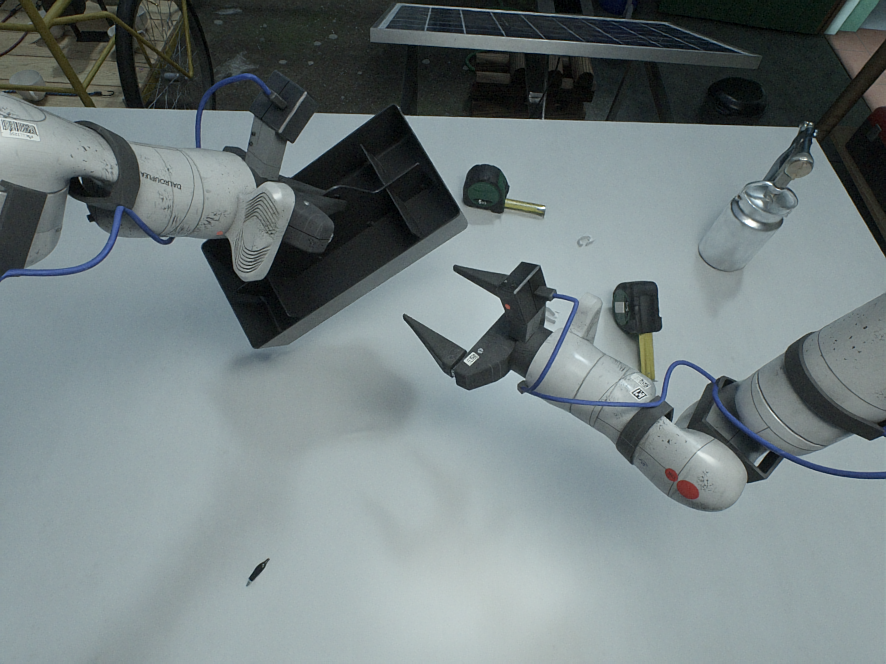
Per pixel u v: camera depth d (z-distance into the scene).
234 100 2.291
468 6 2.780
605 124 1.193
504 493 0.752
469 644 0.653
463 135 1.151
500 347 0.515
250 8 2.675
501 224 1.020
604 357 0.480
